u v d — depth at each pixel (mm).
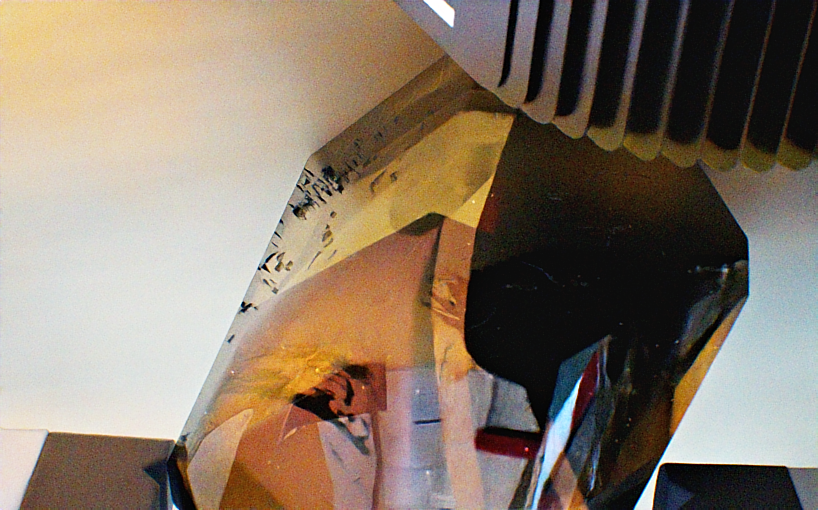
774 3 96
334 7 180
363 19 180
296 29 182
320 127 187
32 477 143
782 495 146
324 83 184
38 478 143
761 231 185
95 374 206
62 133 192
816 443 196
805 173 181
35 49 187
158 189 193
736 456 199
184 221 195
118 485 143
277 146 189
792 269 187
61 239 198
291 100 186
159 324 202
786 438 197
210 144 190
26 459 145
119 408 208
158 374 205
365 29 181
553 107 105
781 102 101
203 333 201
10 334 205
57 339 205
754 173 182
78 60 187
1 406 211
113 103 189
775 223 184
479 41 108
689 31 100
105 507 139
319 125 187
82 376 207
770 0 96
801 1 97
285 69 184
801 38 98
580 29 102
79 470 144
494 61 107
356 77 183
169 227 195
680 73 102
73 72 188
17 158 194
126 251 198
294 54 183
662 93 101
